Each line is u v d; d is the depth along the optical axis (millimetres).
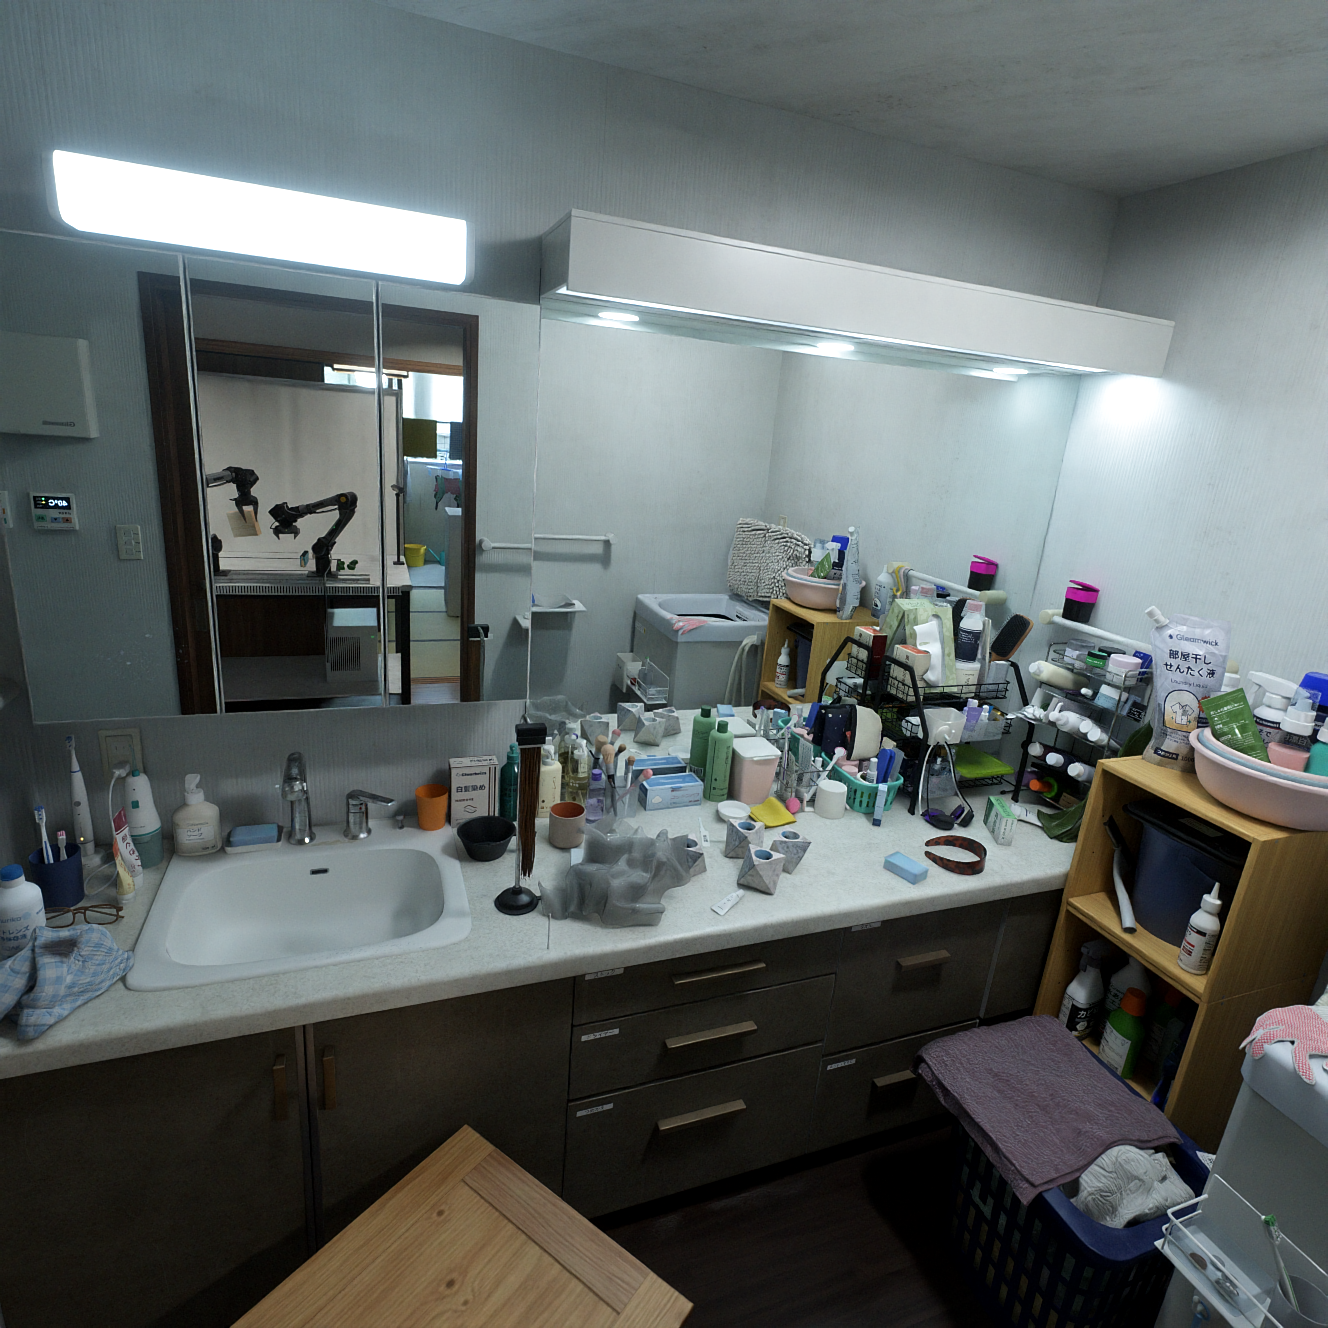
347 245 1286
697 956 1554
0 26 1211
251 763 1668
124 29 1262
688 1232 1727
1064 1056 1727
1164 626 1677
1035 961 1937
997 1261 1577
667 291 1445
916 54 1378
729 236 1701
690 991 1574
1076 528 2176
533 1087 1503
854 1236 1750
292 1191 1379
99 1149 1230
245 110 1346
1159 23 1215
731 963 1592
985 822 2030
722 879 1683
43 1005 1136
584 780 1877
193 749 1619
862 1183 1877
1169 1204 1382
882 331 1624
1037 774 2181
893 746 2089
